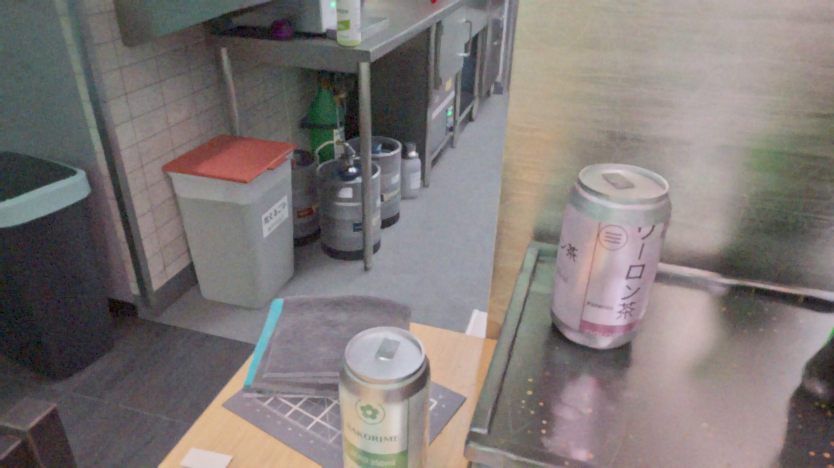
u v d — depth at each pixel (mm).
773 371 411
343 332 588
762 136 464
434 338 626
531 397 383
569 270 403
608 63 470
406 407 404
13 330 1701
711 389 394
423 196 2916
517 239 567
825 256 492
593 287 393
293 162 2383
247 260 1972
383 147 3037
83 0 1543
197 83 2030
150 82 1817
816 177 466
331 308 621
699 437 358
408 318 637
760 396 390
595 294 395
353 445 428
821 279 502
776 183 477
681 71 458
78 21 1541
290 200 2124
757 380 403
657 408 378
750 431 363
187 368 1815
